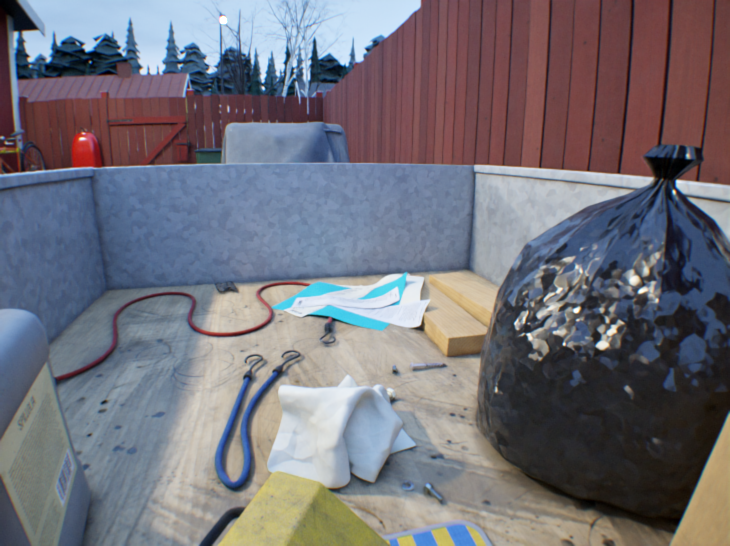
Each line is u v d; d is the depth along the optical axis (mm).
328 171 1094
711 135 776
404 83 2611
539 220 924
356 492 410
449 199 1202
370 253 1188
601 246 385
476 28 1689
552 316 393
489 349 471
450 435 501
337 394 433
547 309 400
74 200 853
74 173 838
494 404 433
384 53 2979
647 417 327
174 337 763
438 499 395
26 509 235
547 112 1306
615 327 350
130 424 502
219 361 678
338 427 410
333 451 408
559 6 1184
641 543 332
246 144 2074
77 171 853
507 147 1551
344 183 1114
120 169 963
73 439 463
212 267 1087
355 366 672
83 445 455
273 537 259
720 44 722
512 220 1031
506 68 1508
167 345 729
